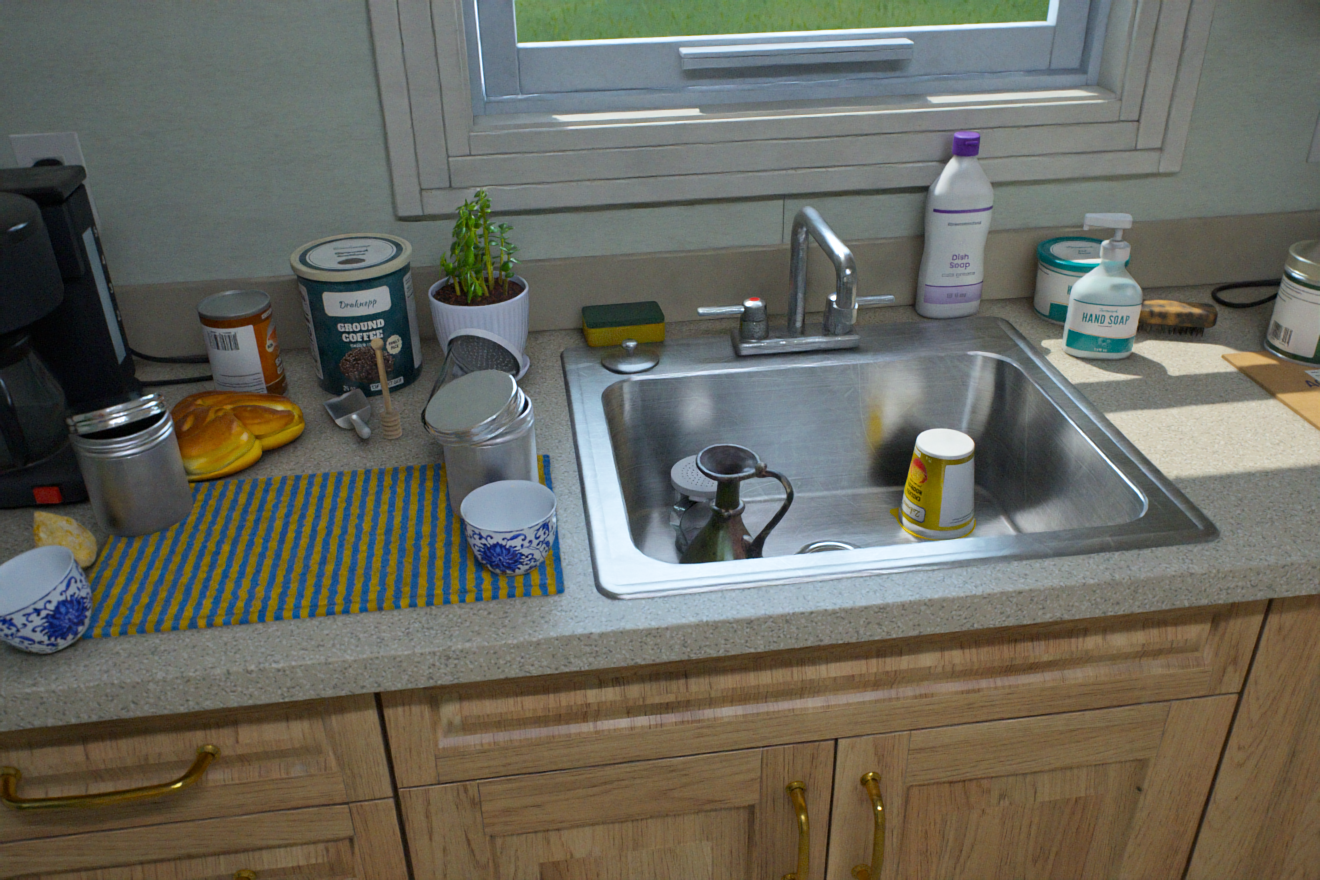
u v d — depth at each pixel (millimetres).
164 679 876
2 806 967
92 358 1172
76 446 995
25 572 916
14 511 1082
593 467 1131
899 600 943
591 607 941
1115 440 1162
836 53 1360
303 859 1050
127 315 1343
